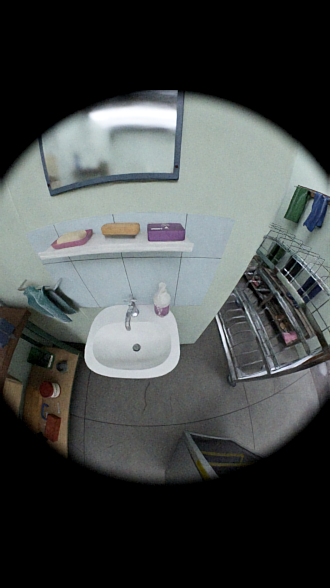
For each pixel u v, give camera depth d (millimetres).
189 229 318
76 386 818
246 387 874
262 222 301
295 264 1071
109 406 755
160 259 391
